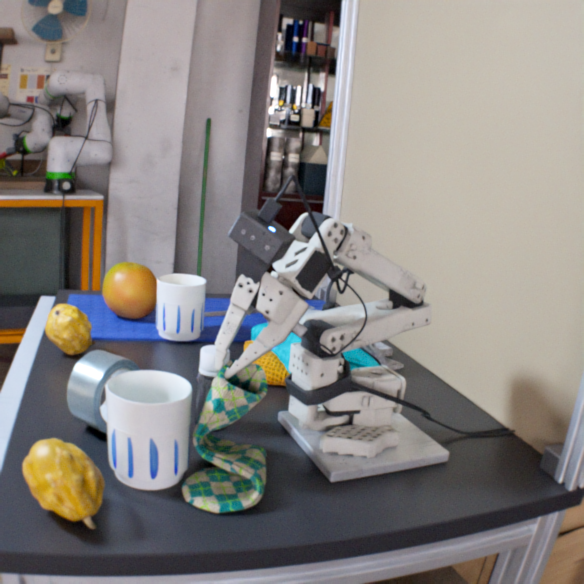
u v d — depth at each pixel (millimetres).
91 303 1073
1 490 457
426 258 922
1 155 2742
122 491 495
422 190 937
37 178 2895
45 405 641
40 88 3135
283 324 529
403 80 996
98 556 401
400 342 998
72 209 3370
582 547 1011
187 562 424
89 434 591
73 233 3404
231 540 446
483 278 772
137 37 2667
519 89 687
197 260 3048
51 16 2859
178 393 551
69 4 2881
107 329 934
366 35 1146
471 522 504
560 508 544
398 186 1018
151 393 559
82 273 2777
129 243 2896
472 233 799
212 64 3122
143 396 557
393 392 619
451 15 833
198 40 3065
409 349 967
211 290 3421
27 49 3051
